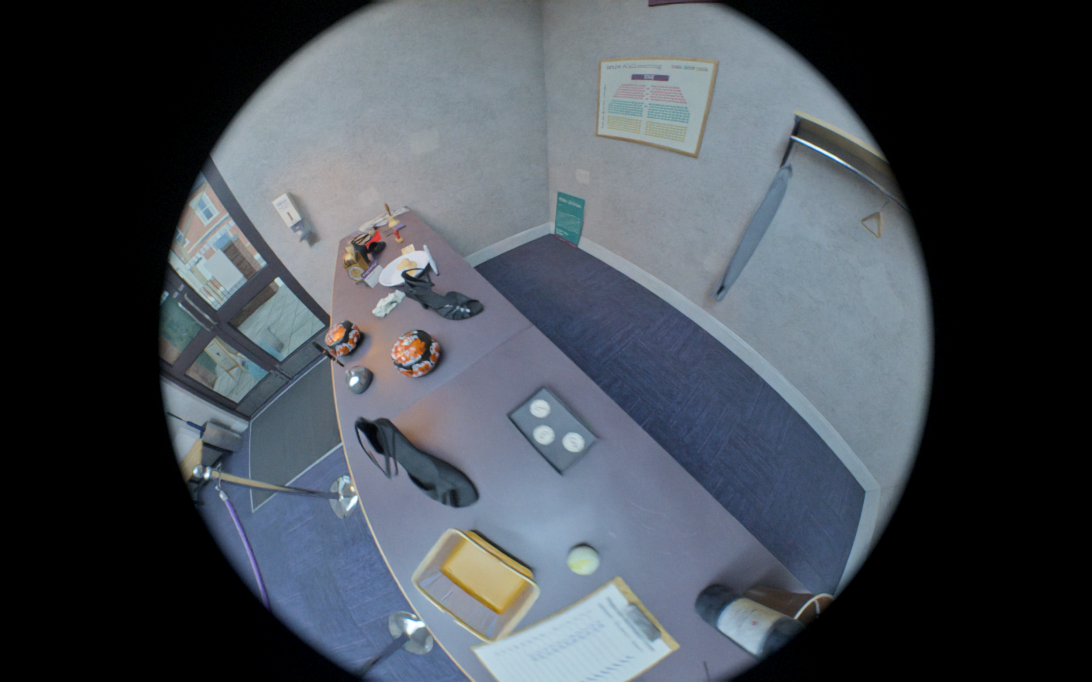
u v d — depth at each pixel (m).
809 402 1.041
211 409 0.748
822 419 0.955
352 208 1.148
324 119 0.605
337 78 0.463
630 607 0.212
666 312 1.801
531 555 0.293
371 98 0.702
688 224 1.315
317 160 0.754
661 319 1.755
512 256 2.364
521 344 0.562
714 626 0.132
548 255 2.342
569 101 1.265
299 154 0.640
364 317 0.660
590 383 0.492
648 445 0.403
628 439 0.414
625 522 0.320
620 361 1.540
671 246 1.542
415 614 0.595
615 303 1.876
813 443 0.973
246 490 0.770
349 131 0.773
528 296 1.962
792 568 0.518
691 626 0.170
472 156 1.476
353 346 0.552
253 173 0.475
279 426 1.199
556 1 0.536
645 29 0.500
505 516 0.337
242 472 0.853
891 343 0.411
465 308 0.610
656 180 1.286
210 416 0.742
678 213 1.324
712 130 0.769
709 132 0.790
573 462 0.391
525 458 0.403
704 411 1.274
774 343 1.182
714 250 1.266
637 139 1.154
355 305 0.706
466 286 0.710
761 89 0.405
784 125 0.452
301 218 0.871
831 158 0.300
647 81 0.784
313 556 0.662
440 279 0.745
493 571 0.272
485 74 0.978
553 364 0.525
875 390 0.543
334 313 0.692
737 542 0.254
